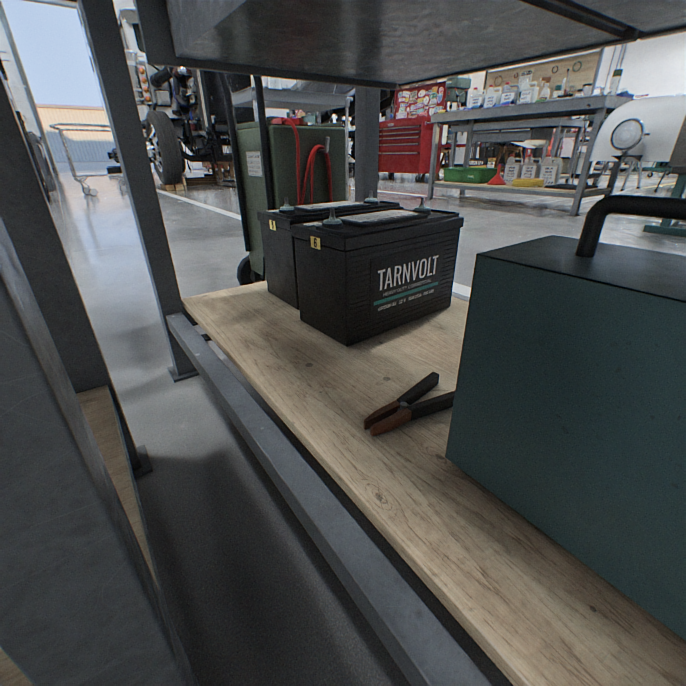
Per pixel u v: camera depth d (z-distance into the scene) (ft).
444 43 1.807
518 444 1.101
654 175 26.826
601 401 0.871
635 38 1.746
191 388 3.043
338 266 2.085
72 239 8.521
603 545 0.967
